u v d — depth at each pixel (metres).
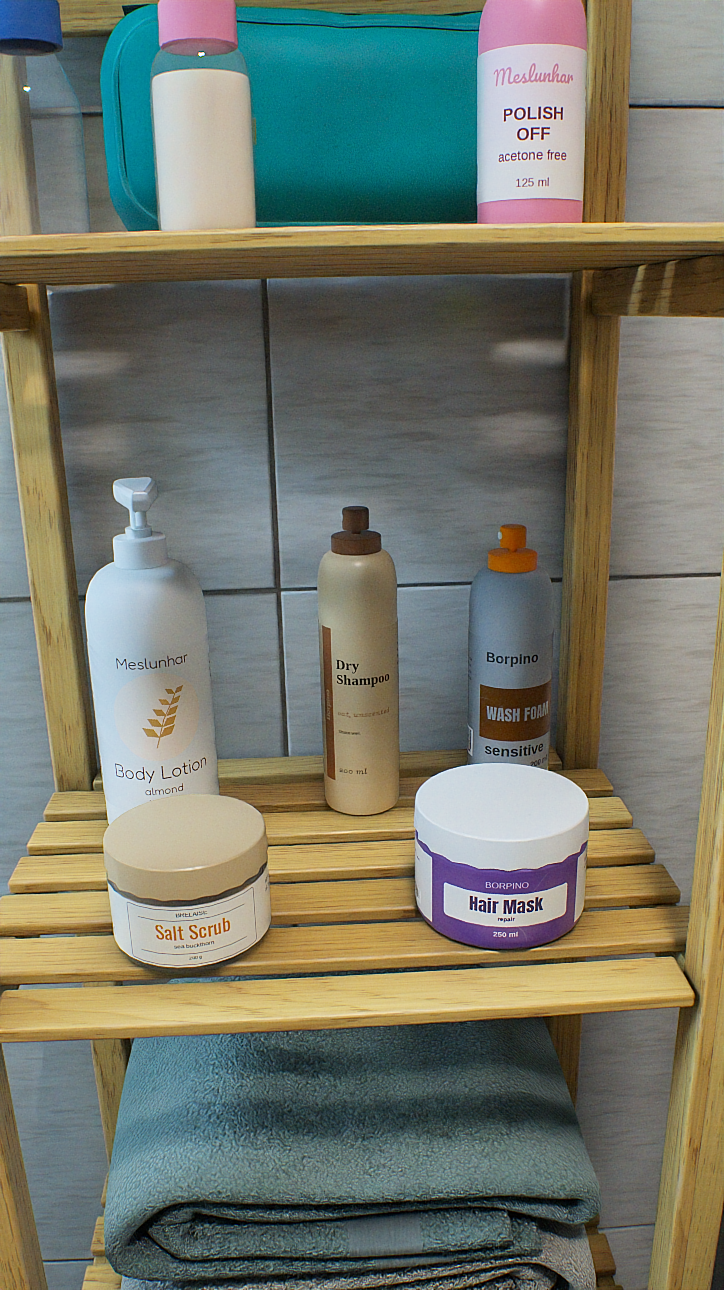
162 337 0.650
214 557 0.696
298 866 0.586
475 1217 0.561
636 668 0.738
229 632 0.713
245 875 0.490
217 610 0.708
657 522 0.705
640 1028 0.837
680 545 0.711
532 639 0.615
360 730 0.623
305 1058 0.643
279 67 0.479
